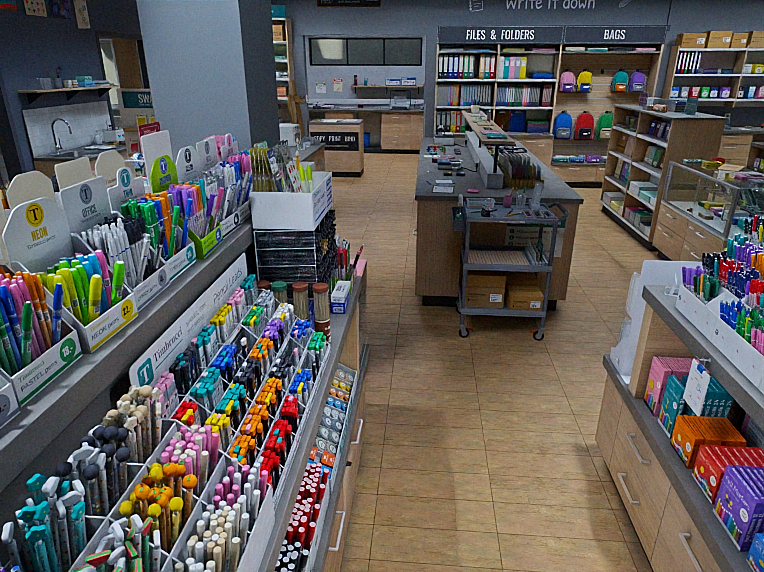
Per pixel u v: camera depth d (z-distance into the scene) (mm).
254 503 838
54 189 1285
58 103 5683
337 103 11529
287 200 1455
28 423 669
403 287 4548
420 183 4218
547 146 7994
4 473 630
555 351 3539
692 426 1729
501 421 2844
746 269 1602
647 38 7474
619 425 2240
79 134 5992
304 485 1460
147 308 984
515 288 3695
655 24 7706
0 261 1097
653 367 1982
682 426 1750
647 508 1943
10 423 669
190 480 753
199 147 1439
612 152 6544
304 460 1131
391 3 7886
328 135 8694
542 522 2217
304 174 1577
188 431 890
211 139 1521
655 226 5323
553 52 7653
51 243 864
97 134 6179
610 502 2320
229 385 1098
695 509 1567
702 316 1630
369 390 3112
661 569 1817
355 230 6104
